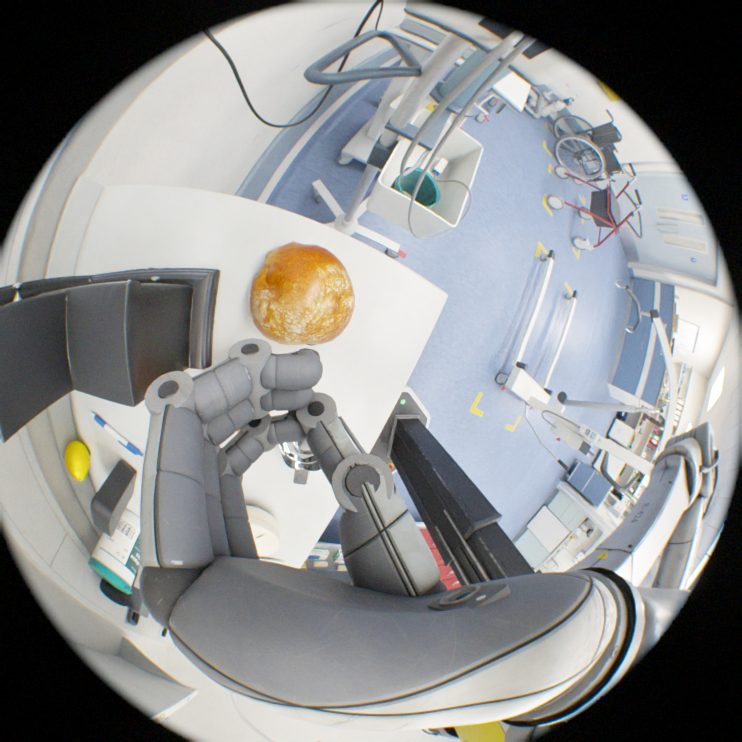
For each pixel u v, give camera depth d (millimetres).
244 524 65
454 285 1137
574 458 2617
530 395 1314
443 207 388
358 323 233
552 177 880
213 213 152
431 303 241
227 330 204
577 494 2236
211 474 57
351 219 728
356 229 822
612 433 2843
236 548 55
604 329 1693
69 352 67
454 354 1297
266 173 514
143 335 105
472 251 1077
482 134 719
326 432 86
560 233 1112
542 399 1374
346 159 709
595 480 2056
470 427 1554
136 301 88
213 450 64
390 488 71
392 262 215
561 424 1004
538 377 1571
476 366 1367
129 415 199
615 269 1423
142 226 125
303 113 366
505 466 1905
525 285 1228
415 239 1002
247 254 181
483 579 381
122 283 72
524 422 1728
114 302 74
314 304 161
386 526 62
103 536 155
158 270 147
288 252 152
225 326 202
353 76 76
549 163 811
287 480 288
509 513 2466
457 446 1594
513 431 1725
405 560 54
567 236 1132
